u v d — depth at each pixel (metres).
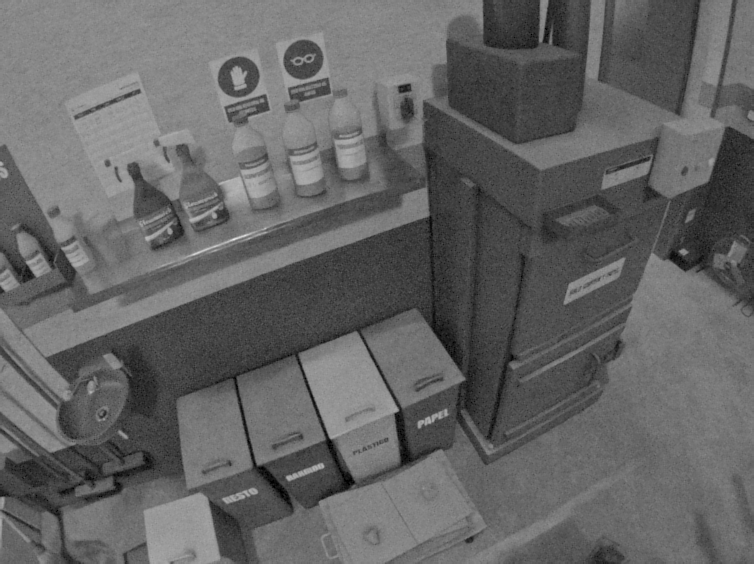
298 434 1.356
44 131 0.840
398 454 1.706
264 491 1.475
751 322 2.105
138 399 1.519
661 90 2.064
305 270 1.471
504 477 1.747
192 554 1.255
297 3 0.923
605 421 1.859
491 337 1.375
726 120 1.963
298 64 1.027
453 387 1.503
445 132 1.149
